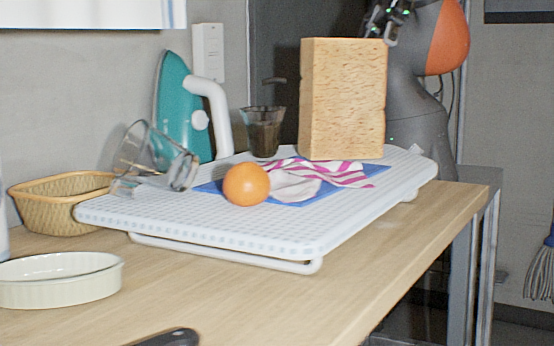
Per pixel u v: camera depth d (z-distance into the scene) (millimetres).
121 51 1090
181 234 698
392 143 1651
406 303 2692
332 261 769
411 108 1620
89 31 1022
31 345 565
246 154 1101
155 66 1171
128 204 781
